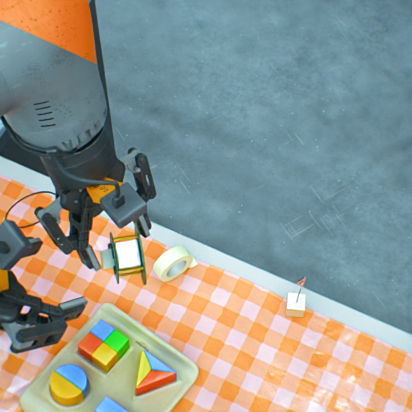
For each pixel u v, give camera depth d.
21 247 1.037
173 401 1.457
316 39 2.780
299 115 2.665
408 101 2.688
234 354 1.505
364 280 2.447
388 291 2.434
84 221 1.177
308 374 1.491
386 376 1.491
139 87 2.703
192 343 1.512
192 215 2.525
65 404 1.446
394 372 1.494
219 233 2.503
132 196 1.115
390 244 2.492
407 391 1.480
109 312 1.520
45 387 1.460
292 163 2.597
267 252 2.480
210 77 2.719
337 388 1.481
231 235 2.500
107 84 2.706
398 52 2.762
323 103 2.683
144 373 1.451
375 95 2.696
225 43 2.772
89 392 1.457
